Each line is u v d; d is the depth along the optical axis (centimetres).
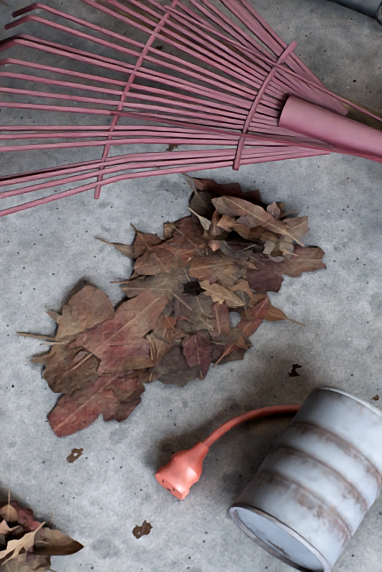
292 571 90.4
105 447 97.3
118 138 116.1
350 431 86.2
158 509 93.9
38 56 123.2
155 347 102.0
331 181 111.4
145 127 105.9
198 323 102.9
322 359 100.7
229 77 119.8
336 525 83.8
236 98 106.2
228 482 94.9
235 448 96.5
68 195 104.7
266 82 106.4
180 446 96.9
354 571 90.1
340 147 103.9
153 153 104.9
